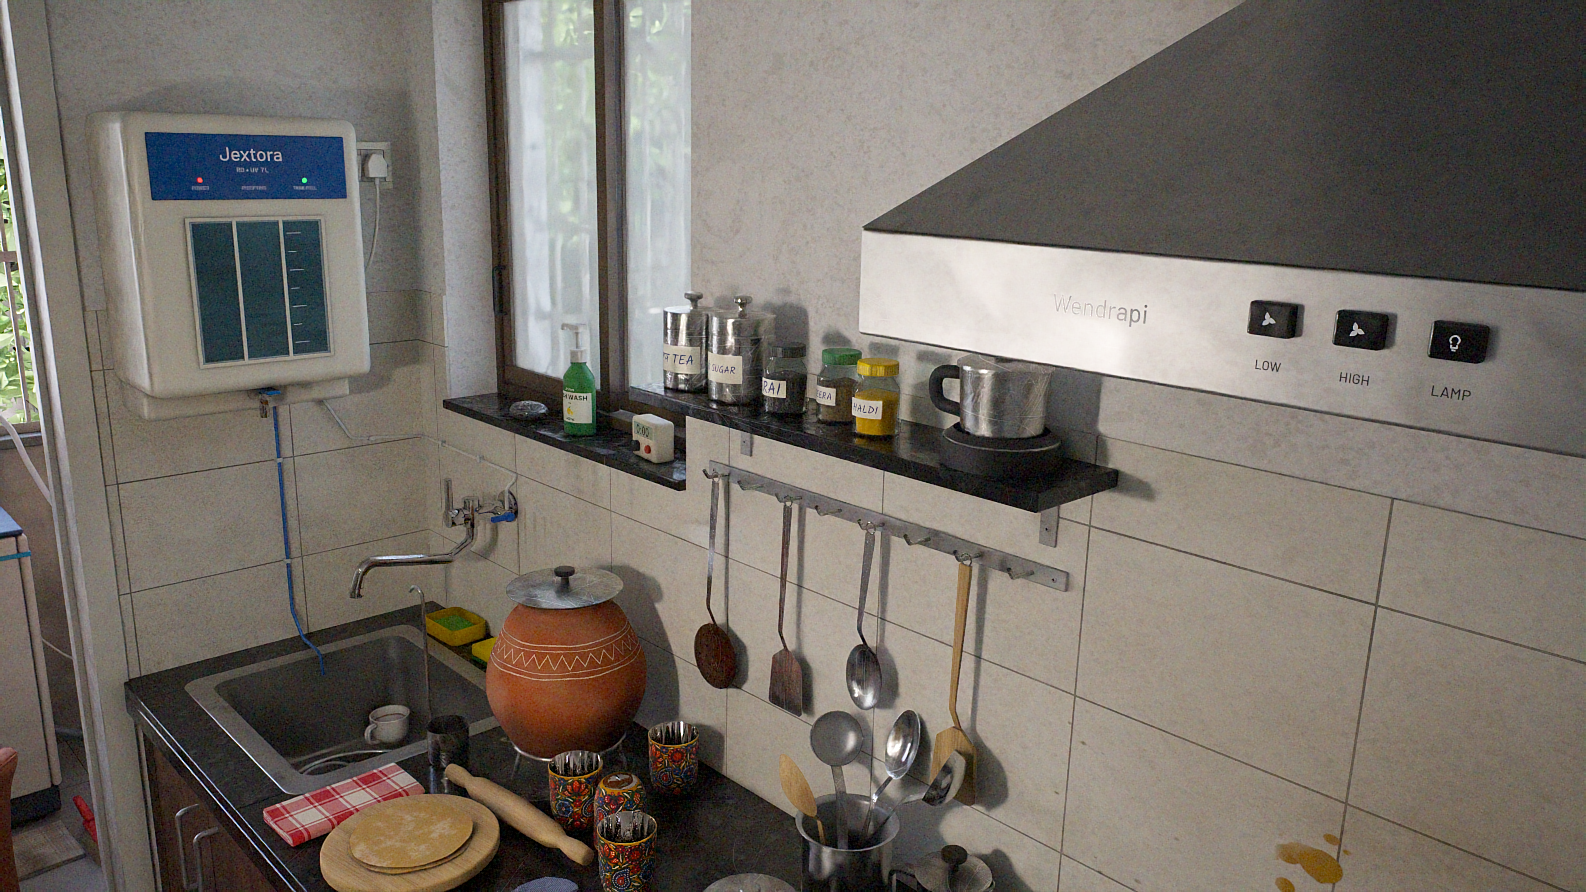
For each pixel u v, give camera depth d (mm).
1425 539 1019
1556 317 523
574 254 2123
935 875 1375
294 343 1959
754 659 1726
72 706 3544
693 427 1747
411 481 2405
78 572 2032
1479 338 541
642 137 1975
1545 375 530
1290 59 728
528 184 2198
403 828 1589
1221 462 1147
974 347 762
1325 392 602
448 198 2223
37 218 1863
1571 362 522
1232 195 663
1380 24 712
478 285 2301
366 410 2309
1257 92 720
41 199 1862
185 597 2139
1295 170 654
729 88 1587
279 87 2089
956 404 1262
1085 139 768
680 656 1861
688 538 1798
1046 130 797
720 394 1498
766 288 1594
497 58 2193
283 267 1921
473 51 2201
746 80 1560
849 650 1574
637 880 1497
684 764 1738
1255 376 628
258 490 2193
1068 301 704
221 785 1762
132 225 1772
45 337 1940
